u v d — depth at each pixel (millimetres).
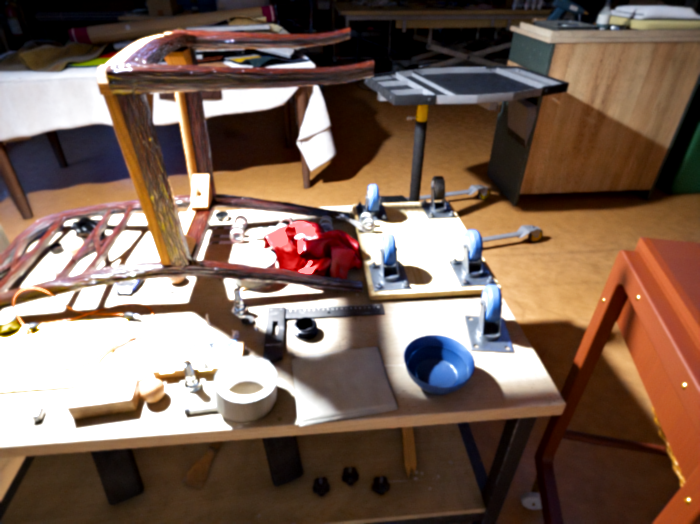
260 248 1068
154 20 2484
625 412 1390
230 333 893
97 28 2429
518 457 883
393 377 799
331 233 1106
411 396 764
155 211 829
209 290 1009
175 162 3106
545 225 2377
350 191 2722
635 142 2414
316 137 2522
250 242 1182
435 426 1174
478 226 2366
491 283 995
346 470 1047
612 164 2477
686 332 592
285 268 1055
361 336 886
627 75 2204
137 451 1112
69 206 2545
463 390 775
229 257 1122
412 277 1017
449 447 1123
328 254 1059
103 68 674
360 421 727
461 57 4472
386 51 6983
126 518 978
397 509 996
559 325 1722
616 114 2314
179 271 922
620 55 2146
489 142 3469
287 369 814
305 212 1242
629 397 1438
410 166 3058
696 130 2467
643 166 2502
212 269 930
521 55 2388
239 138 3531
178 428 711
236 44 1016
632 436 1320
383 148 3351
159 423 718
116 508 996
